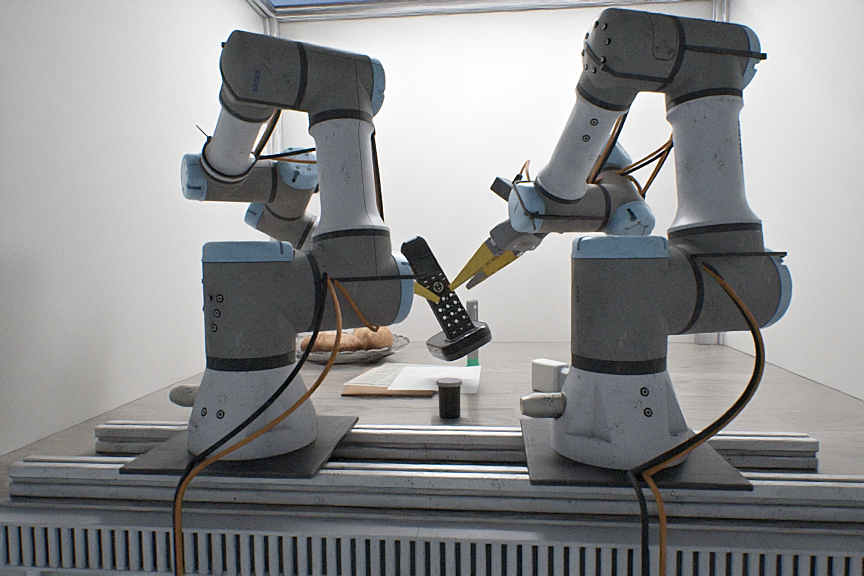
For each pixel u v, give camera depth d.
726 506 0.497
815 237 1.002
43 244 0.741
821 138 0.982
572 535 0.479
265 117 0.669
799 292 1.055
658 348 0.535
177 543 0.472
